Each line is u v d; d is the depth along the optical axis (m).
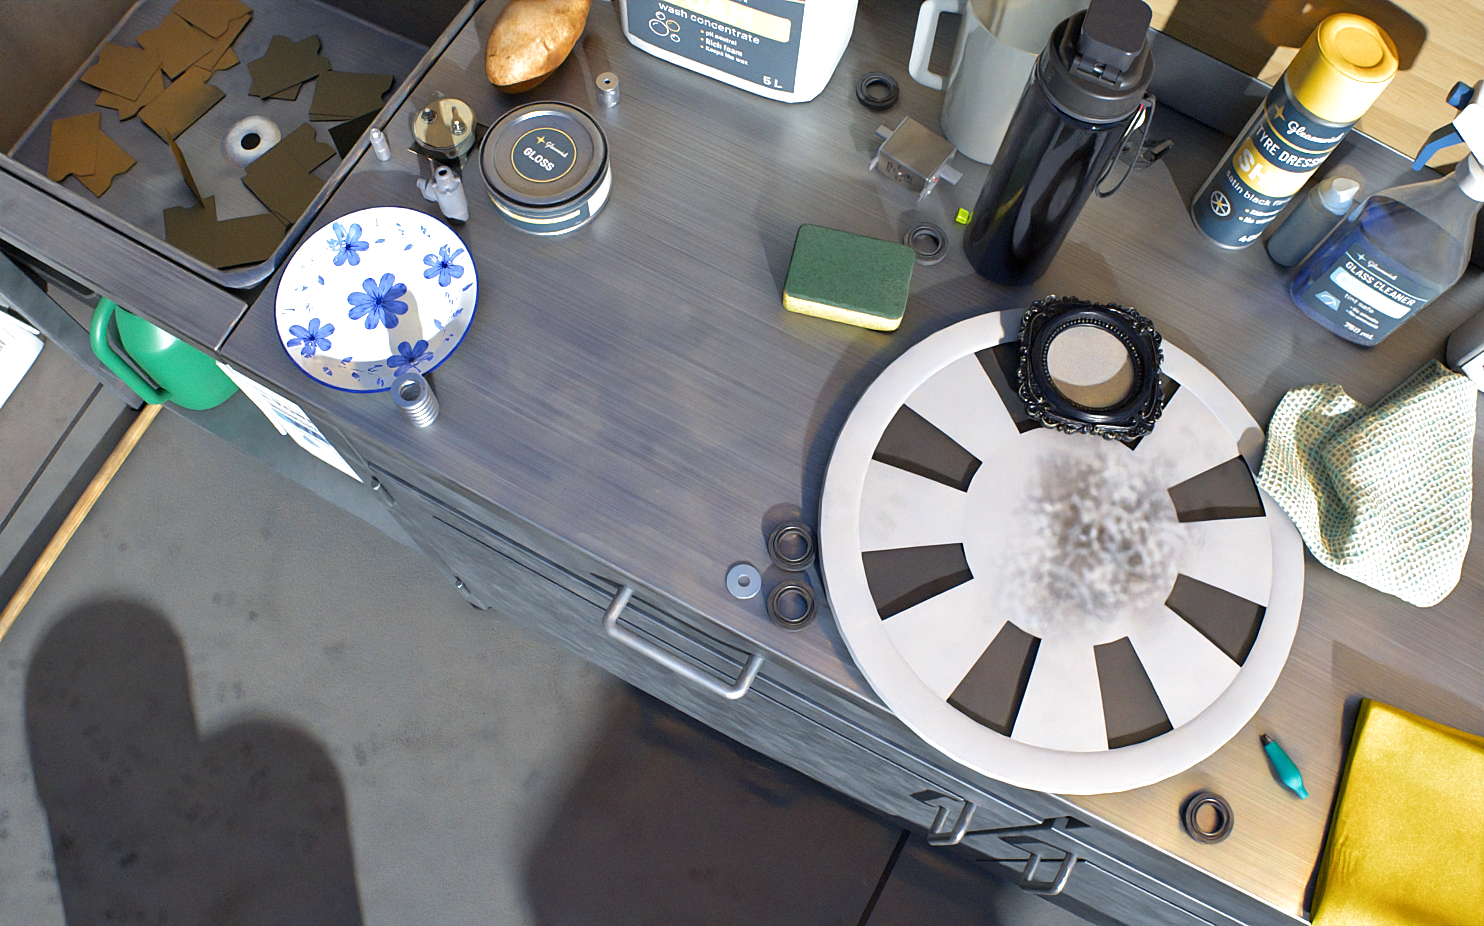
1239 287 0.944
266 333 0.894
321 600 1.708
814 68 0.936
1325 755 0.821
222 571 1.715
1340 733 0.827
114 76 1.263
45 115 1.251
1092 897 1.224
